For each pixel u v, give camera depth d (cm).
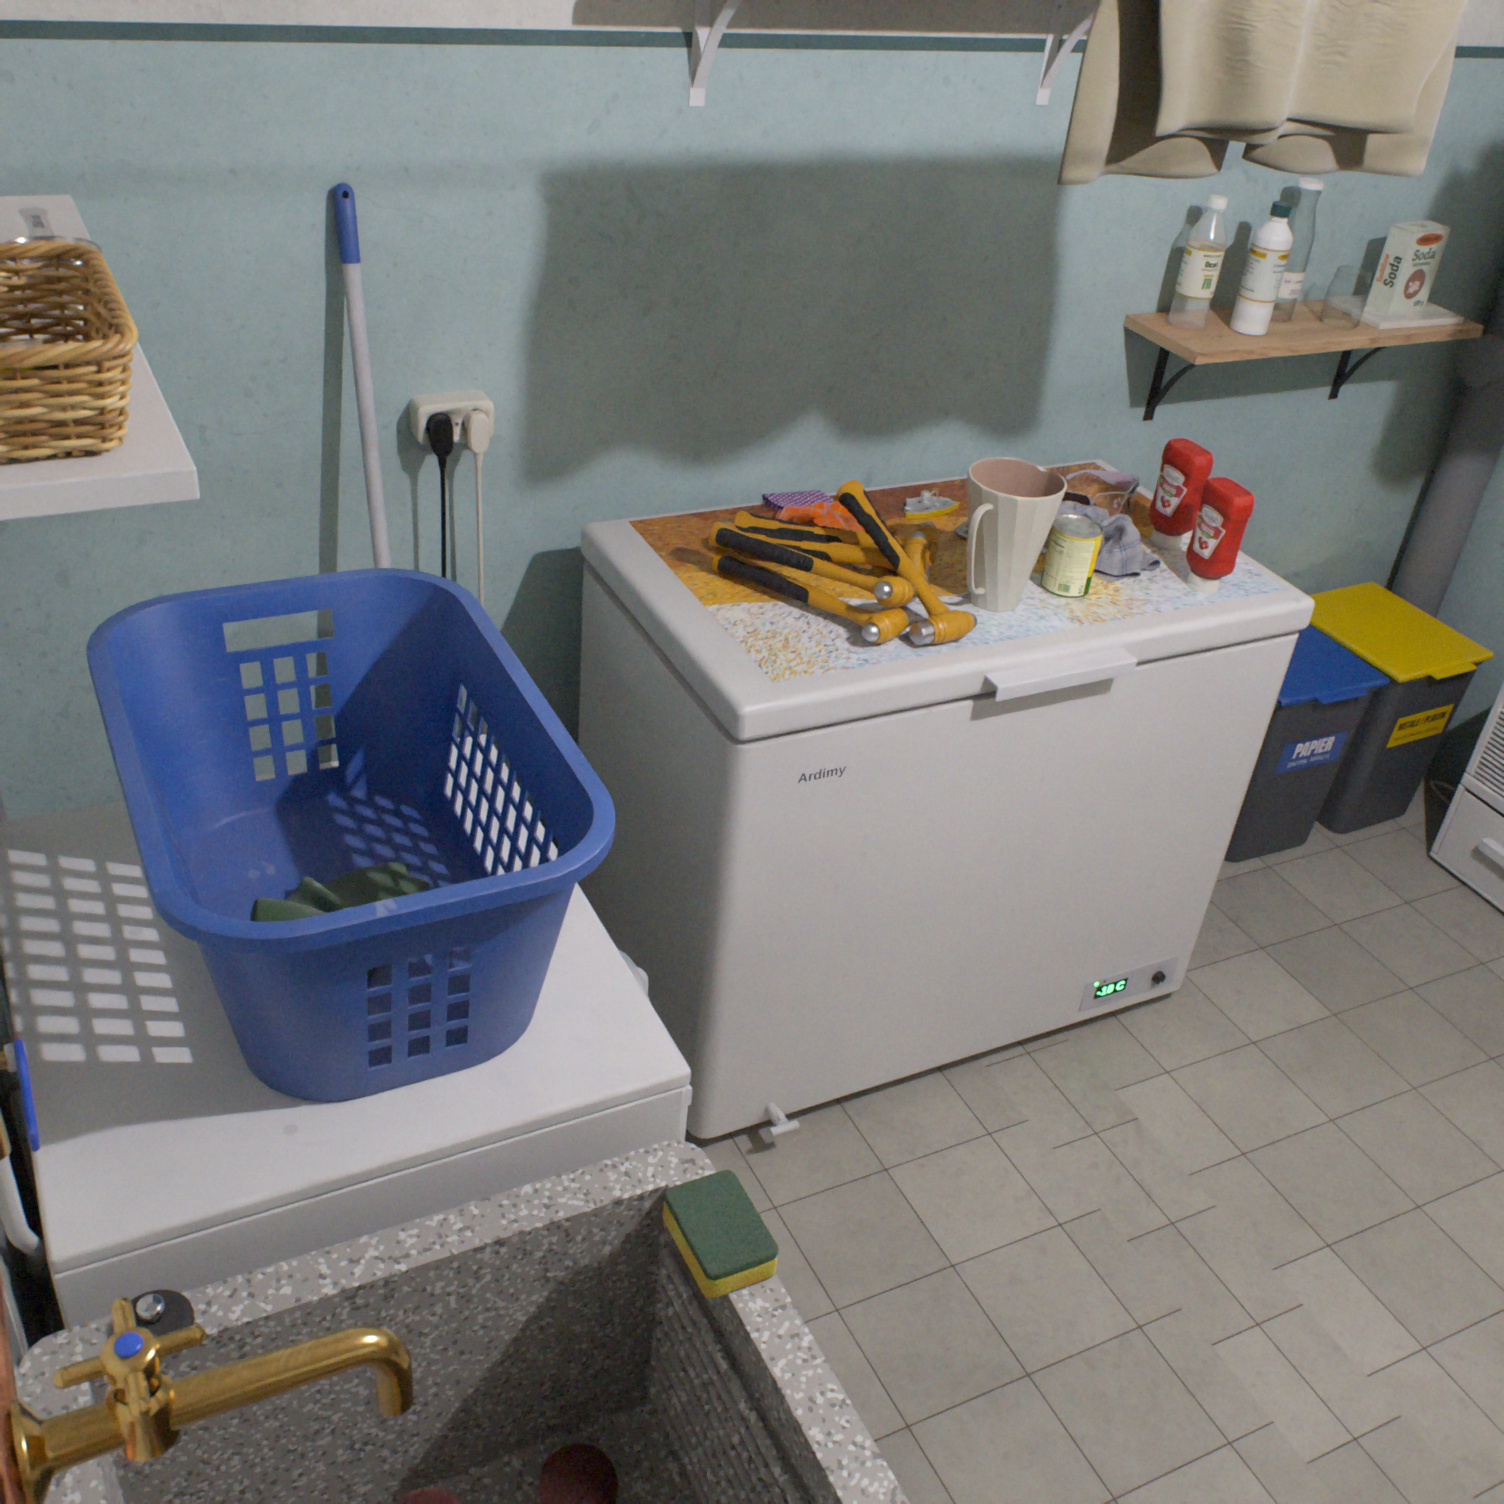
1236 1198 247.1
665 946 235.1
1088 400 280.8
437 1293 126.0
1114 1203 243.9
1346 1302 232.3
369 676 166.4
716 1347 124.6
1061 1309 226.3
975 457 276.0
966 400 267.9
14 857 157.5
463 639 159.2
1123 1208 243.2
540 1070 140.2
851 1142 249.1
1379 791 331.3
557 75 206.2
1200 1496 204.0
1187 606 229.8
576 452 238.7
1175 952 273.5
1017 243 254.8
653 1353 144.3
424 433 220.8
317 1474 131.6
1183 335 266.5
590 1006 147.7
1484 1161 259.1
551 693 261.8
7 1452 77.1
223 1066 137.0
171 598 154.2
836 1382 117.9
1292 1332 226.9
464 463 231.1
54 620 215.7
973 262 252.9
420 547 235.4
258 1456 126.7
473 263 215.0
